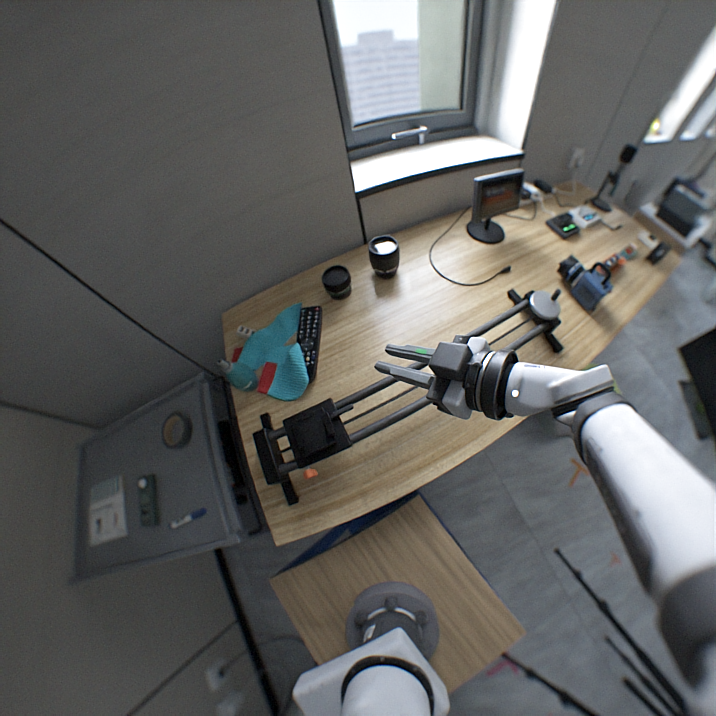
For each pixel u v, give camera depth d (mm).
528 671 469
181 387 598
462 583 325
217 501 439
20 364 352
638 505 57
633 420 90
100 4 115
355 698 127
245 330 561
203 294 576
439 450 412
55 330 371
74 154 210
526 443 1136
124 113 216
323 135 417
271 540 1027
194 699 374
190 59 211
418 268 627
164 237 412
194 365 754
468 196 723
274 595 866
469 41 451
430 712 130
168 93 231
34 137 162
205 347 720
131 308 476
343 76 461
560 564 780
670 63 439
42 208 224
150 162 293
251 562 961
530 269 589
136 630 398
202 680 437
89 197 266
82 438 605
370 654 178
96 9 116
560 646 572
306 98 343
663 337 1251
